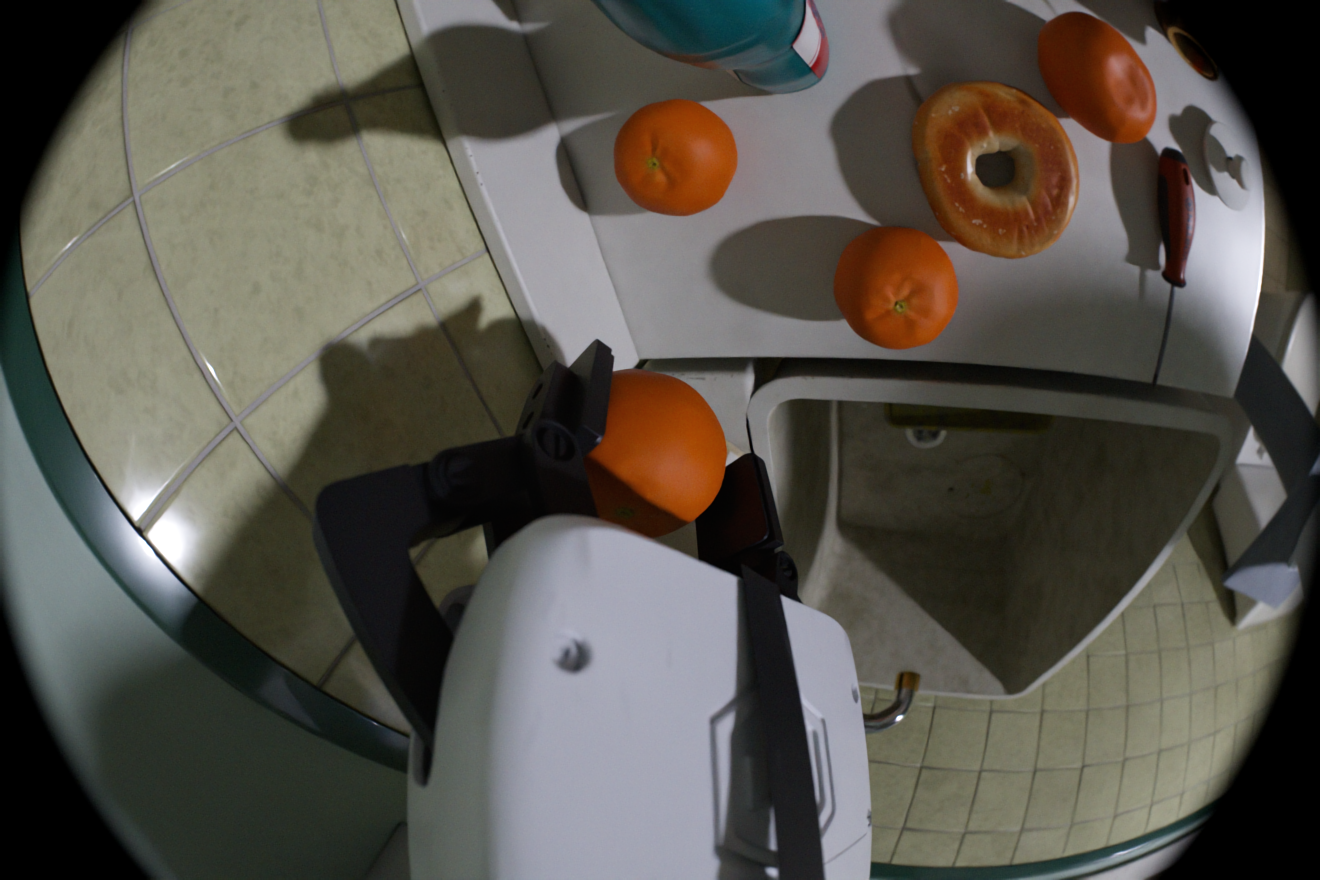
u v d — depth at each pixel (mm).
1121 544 237
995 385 199
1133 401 140
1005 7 61
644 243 248
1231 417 271
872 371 258
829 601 679
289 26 64
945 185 130
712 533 144
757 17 55
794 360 303
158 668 59
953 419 498
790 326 244
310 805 103
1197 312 79
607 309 276
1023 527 540
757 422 306
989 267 160
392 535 56
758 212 205
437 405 191
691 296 261
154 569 66
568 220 233
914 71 115
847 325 225
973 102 98
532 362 246
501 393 228
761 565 124
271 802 84
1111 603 232
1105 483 289
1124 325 124
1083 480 345
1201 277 66
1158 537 172
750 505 136
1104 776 199
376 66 116
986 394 204
